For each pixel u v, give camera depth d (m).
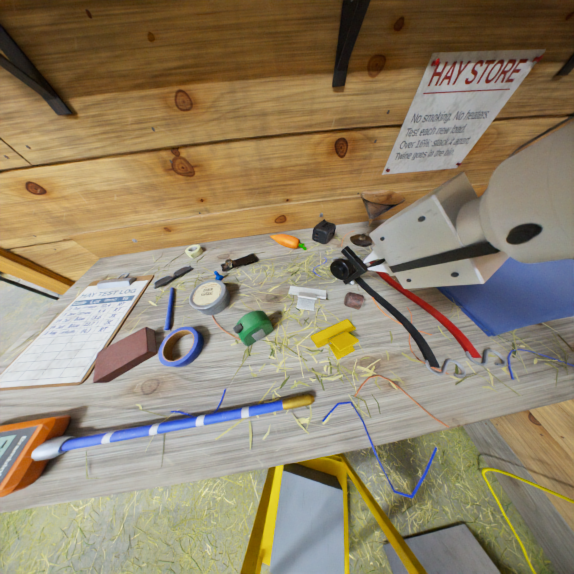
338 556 0.440
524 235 0.079
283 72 0.270
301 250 0.470
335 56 0.263
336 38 0.248
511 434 0.584
